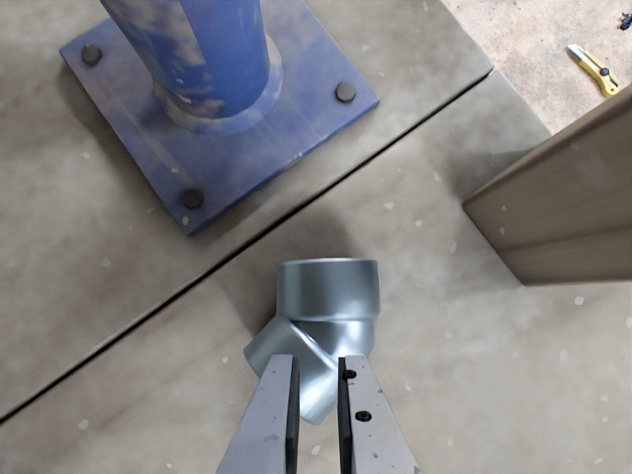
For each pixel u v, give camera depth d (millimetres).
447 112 202
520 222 159
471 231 195
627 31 1145
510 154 200
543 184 133
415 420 184
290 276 159
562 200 130
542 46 1135
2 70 202
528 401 186
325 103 195
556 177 126
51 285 189
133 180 196
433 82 204
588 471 182
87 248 192
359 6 209
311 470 181
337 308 152
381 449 99
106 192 195
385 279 191
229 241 193
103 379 184
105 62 196
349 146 200
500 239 181
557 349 189
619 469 183
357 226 194
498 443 183
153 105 194
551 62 1130
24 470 179
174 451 181
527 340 189
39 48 204
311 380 149
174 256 192
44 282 190
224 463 95
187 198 187
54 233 192
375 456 97
